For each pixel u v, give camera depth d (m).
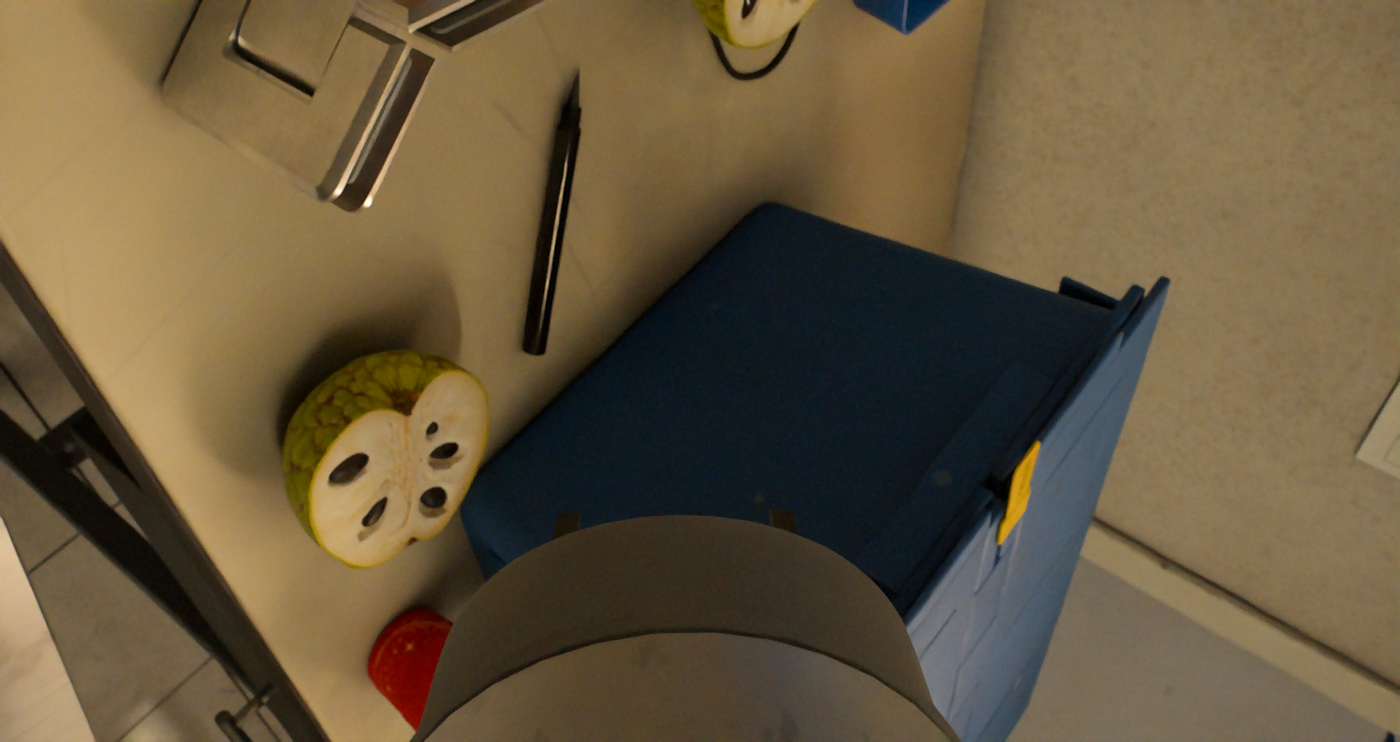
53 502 1.245
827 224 0.755
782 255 0.740
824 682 0.128
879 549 0.559
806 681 0.127
